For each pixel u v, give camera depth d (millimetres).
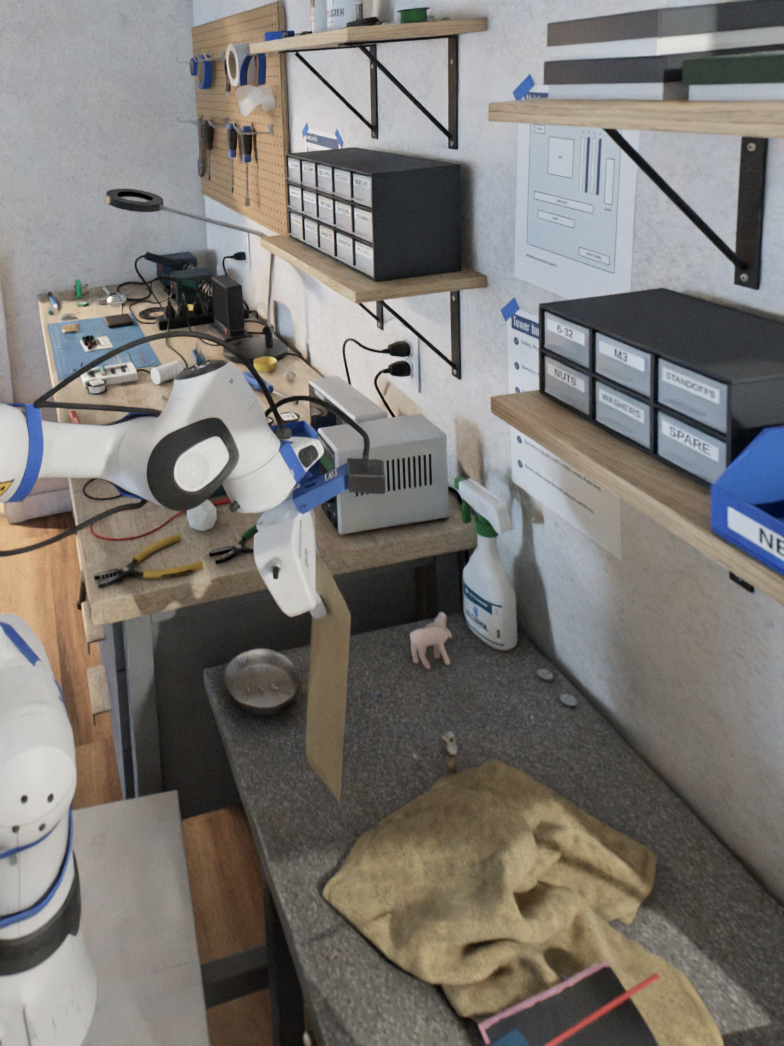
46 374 2994
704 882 913
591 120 700
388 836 926
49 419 3023
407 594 1402
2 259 2892
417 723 1106
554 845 907
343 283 1269
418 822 931
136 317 2555
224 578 1235
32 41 2801
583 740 1075
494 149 1211
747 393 664
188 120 2965
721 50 700
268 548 930
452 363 1374
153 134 2945
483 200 1252
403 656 1221
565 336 843
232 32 2384
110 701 1502
